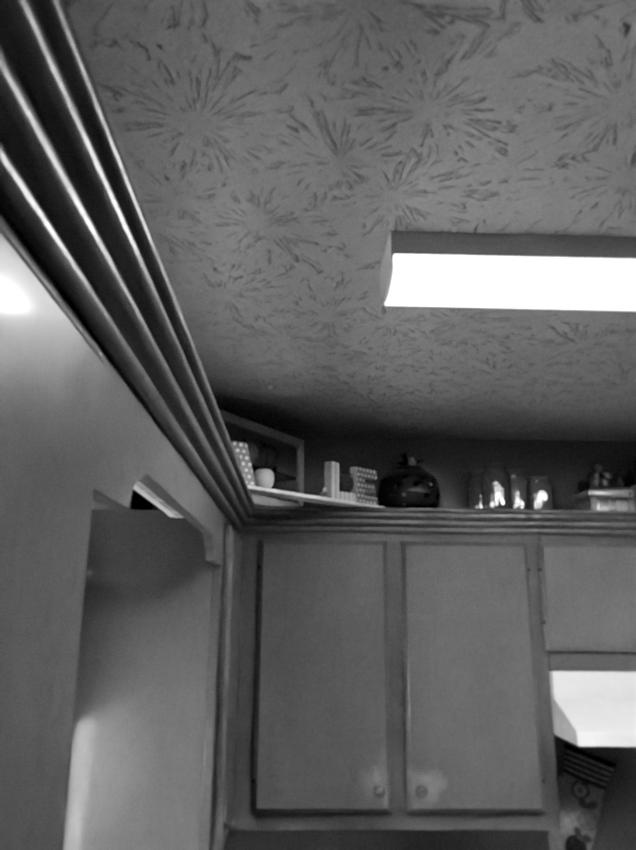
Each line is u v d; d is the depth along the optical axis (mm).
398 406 1973
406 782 1774
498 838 2033
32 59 318
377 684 1826
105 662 1460
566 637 1872
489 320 1380
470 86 762
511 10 665
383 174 918
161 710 1440
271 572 1891
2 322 329
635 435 2279
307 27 686
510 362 1614
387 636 1863
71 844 1371
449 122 819
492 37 697
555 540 1958
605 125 822
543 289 1078
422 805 1755
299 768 1768
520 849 2028
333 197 970
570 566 1921
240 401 1937
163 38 701
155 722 1433
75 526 443
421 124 822
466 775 1776
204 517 1222
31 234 394
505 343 1498
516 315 1355
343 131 836
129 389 661
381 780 1767
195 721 1436
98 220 450
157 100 787
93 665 1458
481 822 1767
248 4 661
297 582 1886
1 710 334
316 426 2198
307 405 1970
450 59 725
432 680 1833
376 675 1831
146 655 1466
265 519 1919
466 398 1893
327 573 1895
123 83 762
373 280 1215
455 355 1572
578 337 1462
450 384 1775
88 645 1468
